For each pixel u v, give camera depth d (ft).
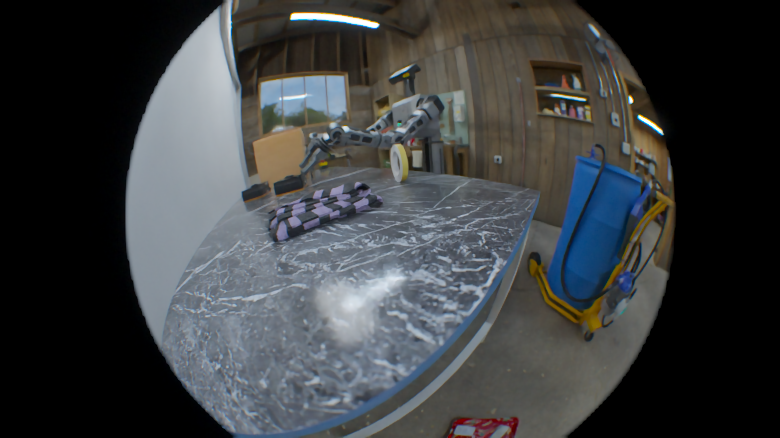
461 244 0.667
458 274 0.515
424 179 1.816
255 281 0.505
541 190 5.241
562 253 2.201
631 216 0.709
